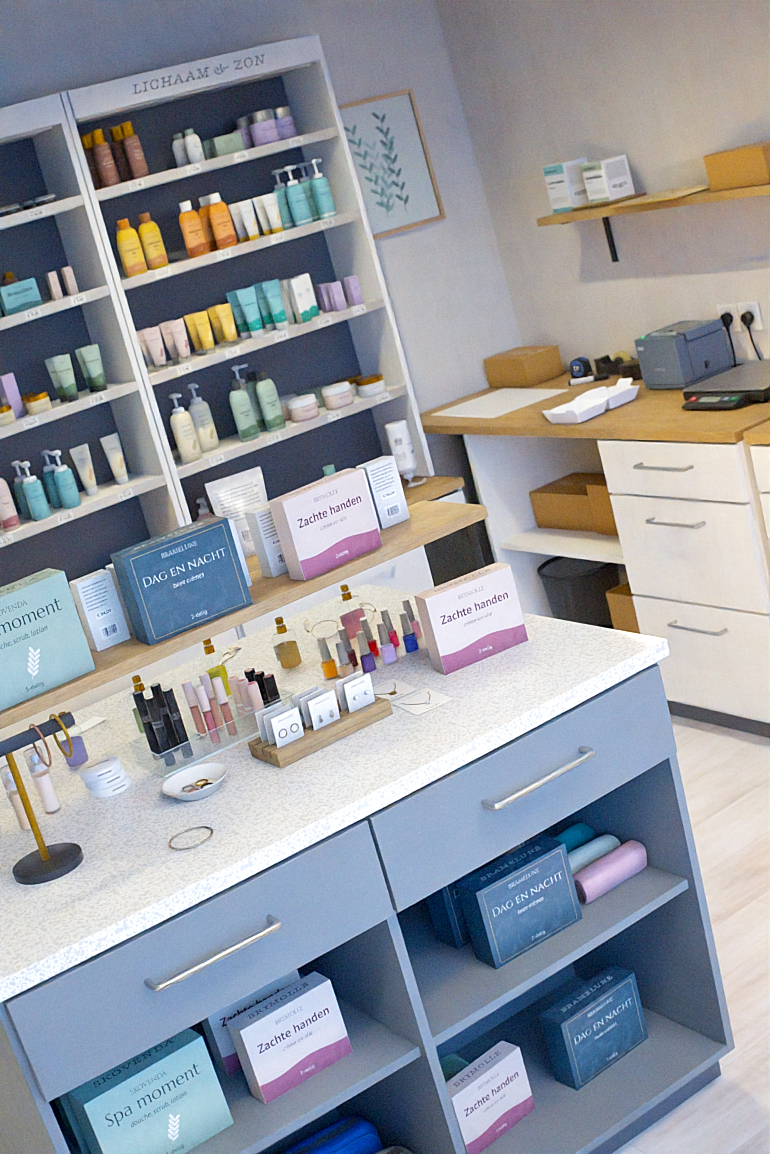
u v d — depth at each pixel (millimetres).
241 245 4409
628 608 4585
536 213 4994
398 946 2293
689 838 2596
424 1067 2368
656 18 4218
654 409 4203
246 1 4641
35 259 4334
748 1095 2697
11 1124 2285
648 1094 2633
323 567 2584
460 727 2368
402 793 2244
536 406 4684
